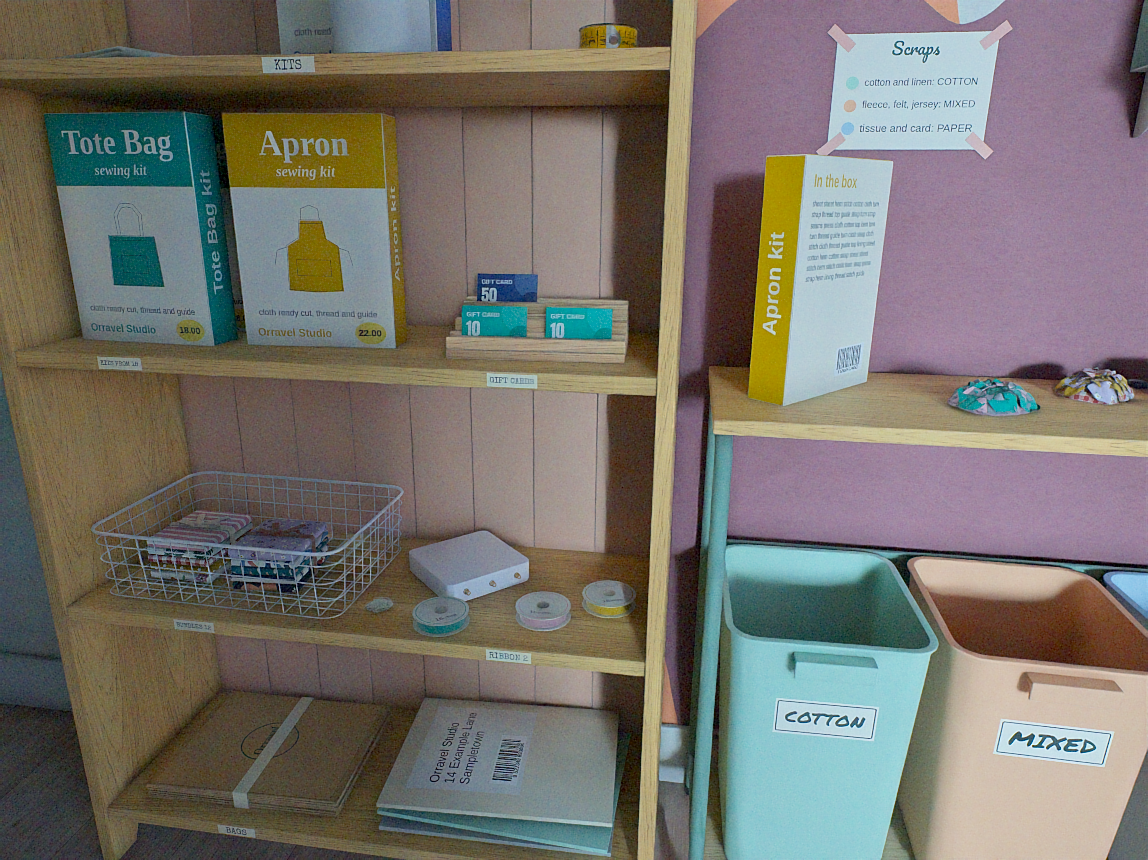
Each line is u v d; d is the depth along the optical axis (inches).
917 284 44.69
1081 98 40.83
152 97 41.71
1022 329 44.51
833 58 42.06
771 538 50.48
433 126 45.25
